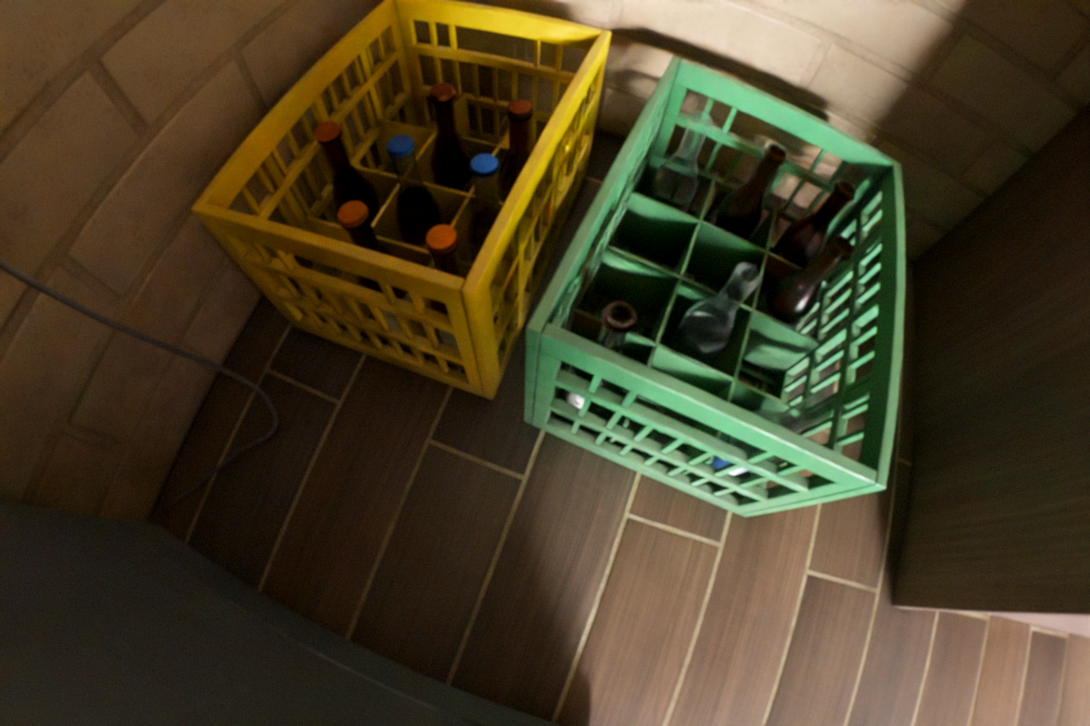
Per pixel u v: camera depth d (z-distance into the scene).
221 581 0.429
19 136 0.223
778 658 0.509
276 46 0.457
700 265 0.658
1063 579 0.295
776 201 0.772
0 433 0.272
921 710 0.478
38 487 0.324
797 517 0.577
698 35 0.564
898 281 0.396
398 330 0.512
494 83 0.622
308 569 0.513
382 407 0.593
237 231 0.385
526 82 0.744
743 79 0.600
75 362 0.348
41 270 0.285
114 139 0.312
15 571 0.193
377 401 0.595
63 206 0.286
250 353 0.605
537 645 0.505
